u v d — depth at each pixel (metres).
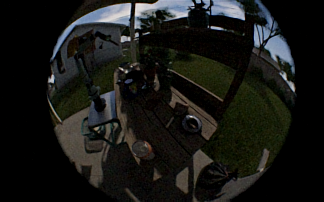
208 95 0.471
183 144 0.294
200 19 0.221
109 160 0.551
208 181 0.312
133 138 0.297
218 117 0.396
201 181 0.361
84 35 0.414
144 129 0.346
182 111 0.425
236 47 0.236
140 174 0.531
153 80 0.735
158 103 0.500
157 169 0.194
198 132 0.342
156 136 0.322
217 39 0.294
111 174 0.358
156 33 0.433
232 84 0.283
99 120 0.469
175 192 0.332
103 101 0.606
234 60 0.271
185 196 0.254
